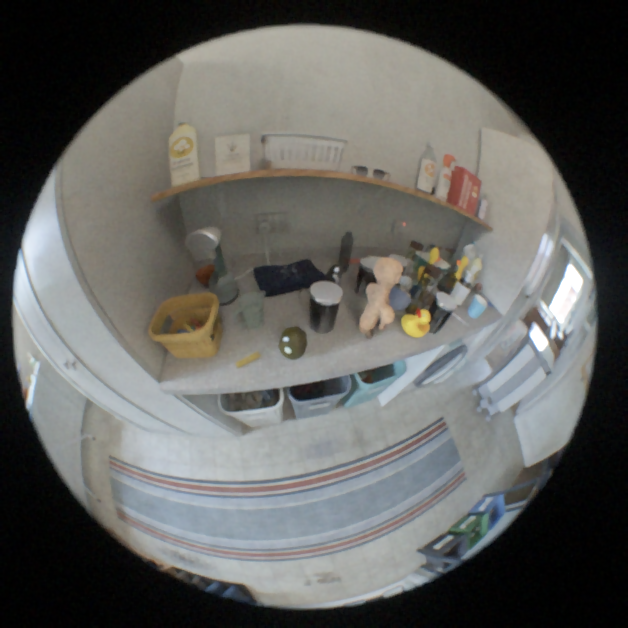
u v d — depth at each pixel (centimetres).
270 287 62.7
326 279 58.6
